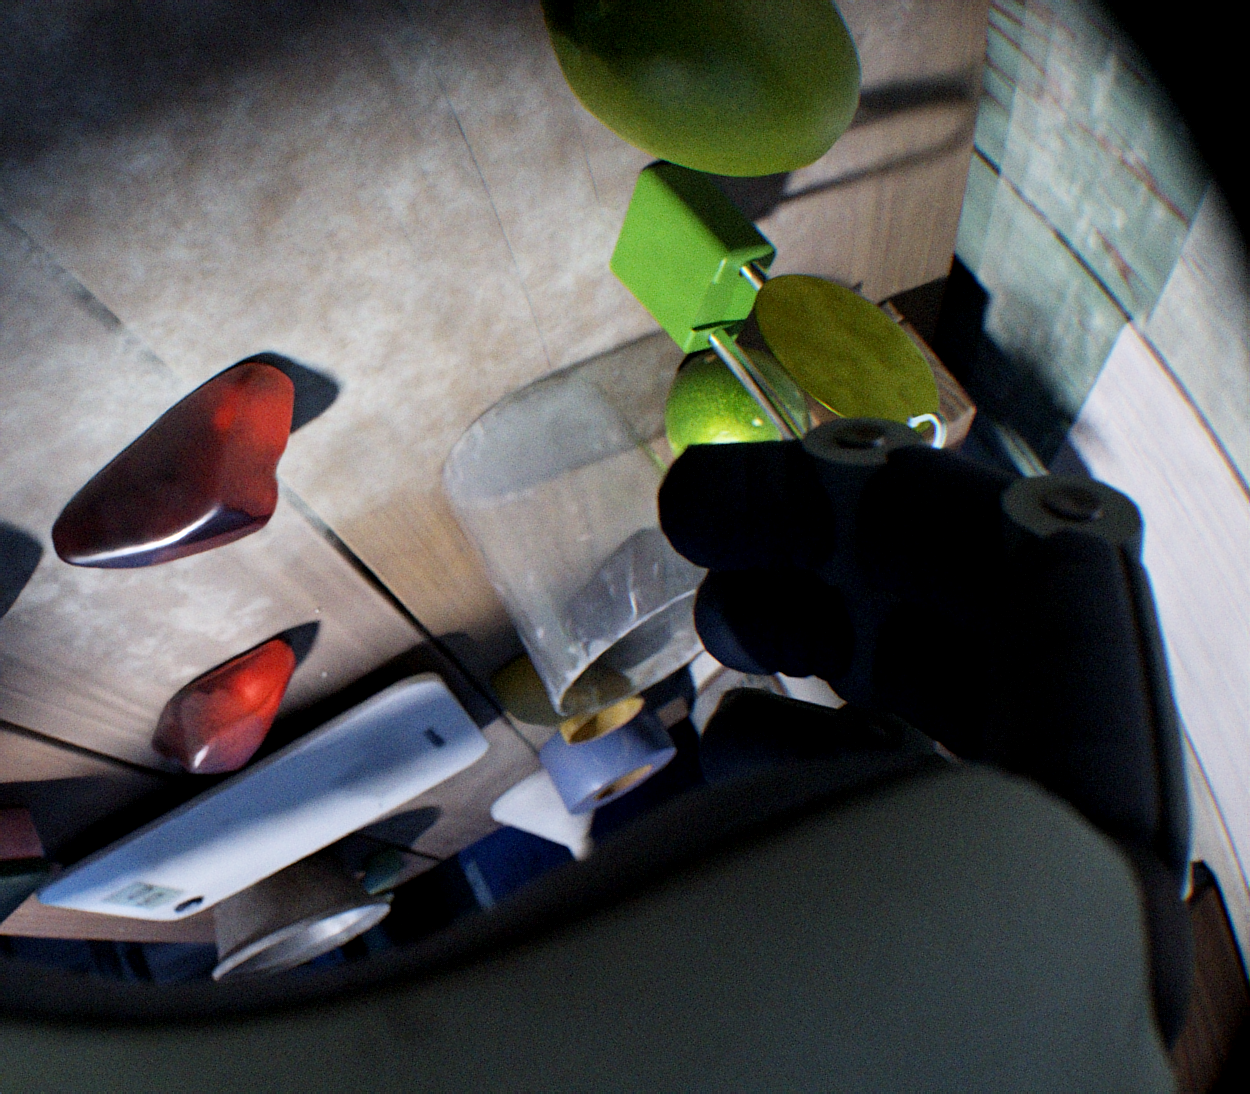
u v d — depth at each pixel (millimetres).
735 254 217
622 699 550
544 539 408
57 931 619
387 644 436
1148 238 201
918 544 63
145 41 161
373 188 213
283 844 569
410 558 376
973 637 68
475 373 291
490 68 191
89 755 416
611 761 647
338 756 476
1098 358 273
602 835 1354
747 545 78
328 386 270
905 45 209
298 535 333
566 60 159
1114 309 247
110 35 158
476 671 509
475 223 233
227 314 233
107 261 206
